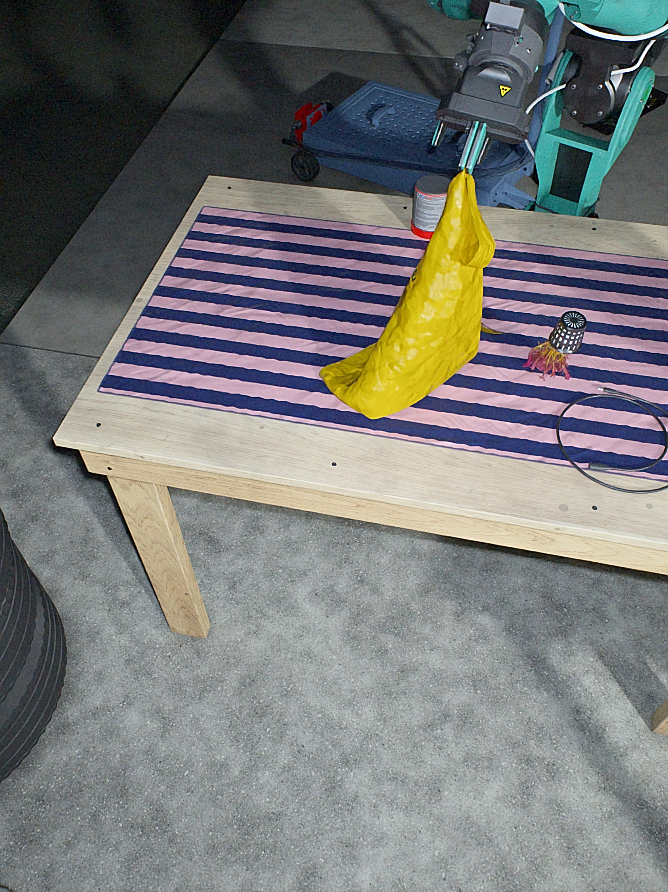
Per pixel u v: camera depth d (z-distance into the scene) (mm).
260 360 1238
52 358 2400
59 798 1560
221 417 1160
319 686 1704
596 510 1041
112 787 1572
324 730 1641
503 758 1598
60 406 2267
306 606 1831
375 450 1114
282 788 1566
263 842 1502
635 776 1571
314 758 1603
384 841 1500
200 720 1658
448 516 1102
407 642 1768
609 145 1460
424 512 1108
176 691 1701
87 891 1451
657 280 1355
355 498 1119
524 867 1467
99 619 1817
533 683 1701
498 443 1118
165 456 1113
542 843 1493
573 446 1113
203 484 1182
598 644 1758
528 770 1582
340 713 1664
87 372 2358
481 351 1244
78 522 1998
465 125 990
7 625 1426
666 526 1022
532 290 1343
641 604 1822
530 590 1850
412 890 1445
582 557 1108
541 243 1432
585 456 1100
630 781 1565
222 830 1517
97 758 1610
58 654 1662
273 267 1395
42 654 1575
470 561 1905
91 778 1584
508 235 1450
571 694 1684
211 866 1476
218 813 1537
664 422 1140
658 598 1832
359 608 1826
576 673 1714
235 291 1352
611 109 1423
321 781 1574
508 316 1299
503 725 1642
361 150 2838
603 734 1627
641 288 1342
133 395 1192
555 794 1551
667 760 1591
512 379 1202
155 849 1496
